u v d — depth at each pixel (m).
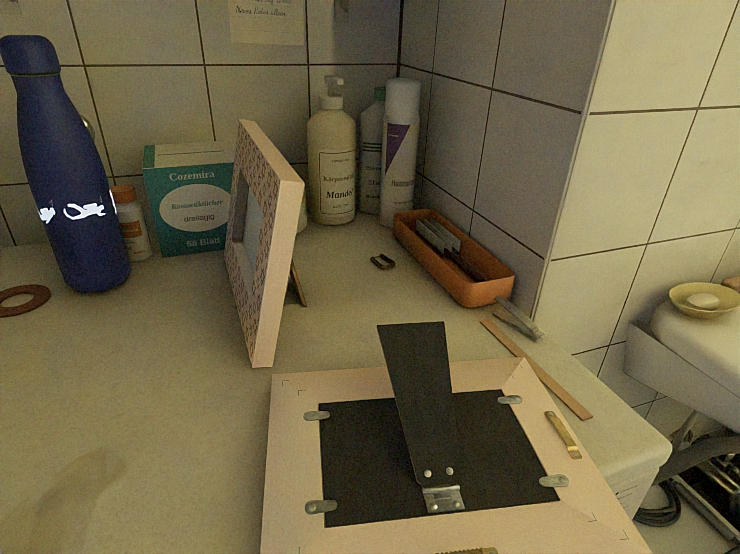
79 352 0.436
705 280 0.619
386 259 0.608
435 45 0.637
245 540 0.288
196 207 0.586
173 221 0.584
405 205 0.691
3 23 0.559
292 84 0.708
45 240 0.693
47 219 0.472
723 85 0.457
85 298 0.515
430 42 0.647
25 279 0.546
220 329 0.474
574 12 0.408
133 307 0.503
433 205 0.714
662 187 0.499
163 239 0.590
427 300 0.533
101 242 0.498
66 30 0.583
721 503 0.916
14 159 0.630
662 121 0.452
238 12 0.637
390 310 0.513
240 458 0.340
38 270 0.565
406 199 0.687
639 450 0.357
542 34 0.448
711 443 0.646
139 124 0.662
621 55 0.397
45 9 0.566
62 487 0.314
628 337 0.611
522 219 0.519
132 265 0.583
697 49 0.423
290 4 0.654
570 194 0.456
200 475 0.326
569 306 0.542
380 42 0.724
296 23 0.669
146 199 0.715
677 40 0.411
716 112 0.472
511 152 0.519
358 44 0.714
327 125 0.633
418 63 0.690
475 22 0.544
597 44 0.391
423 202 0.745
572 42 0.415
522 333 0.482
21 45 0.404
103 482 0.318
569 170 0.442
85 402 0.382
